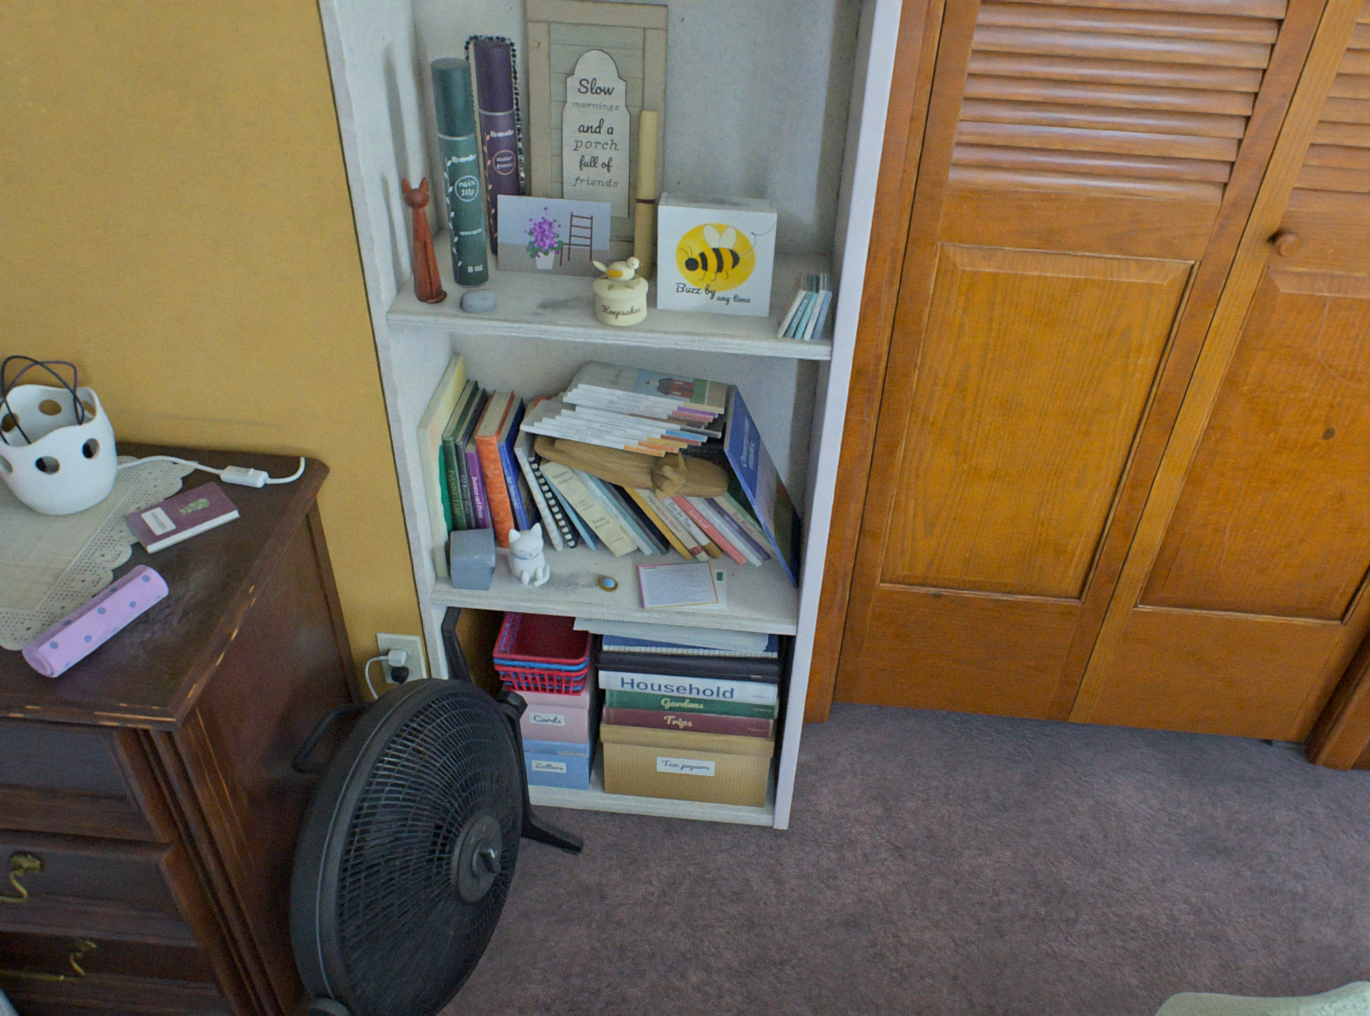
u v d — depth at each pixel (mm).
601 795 2031
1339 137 1485
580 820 2023
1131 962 1850
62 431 1355
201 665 1253
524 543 1708
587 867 1948
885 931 1876
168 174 1331
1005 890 1945
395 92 1397
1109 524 1908
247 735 1436
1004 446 1827
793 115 1485
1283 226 1561
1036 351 1714
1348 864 2013
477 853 1563
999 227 1594
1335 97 1453
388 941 1440
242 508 1460
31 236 1397
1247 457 1803
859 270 1333
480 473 1729
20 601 1311
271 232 1368
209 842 1382
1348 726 2110
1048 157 1536
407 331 1520
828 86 1458
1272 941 1889
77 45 1244
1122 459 1832
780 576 1797
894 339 1718
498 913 1684
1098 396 1755
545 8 1407
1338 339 1662
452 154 1371
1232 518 1880
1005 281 1647
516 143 1473
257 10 1205
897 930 1878
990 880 1959
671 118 1500
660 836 2003
